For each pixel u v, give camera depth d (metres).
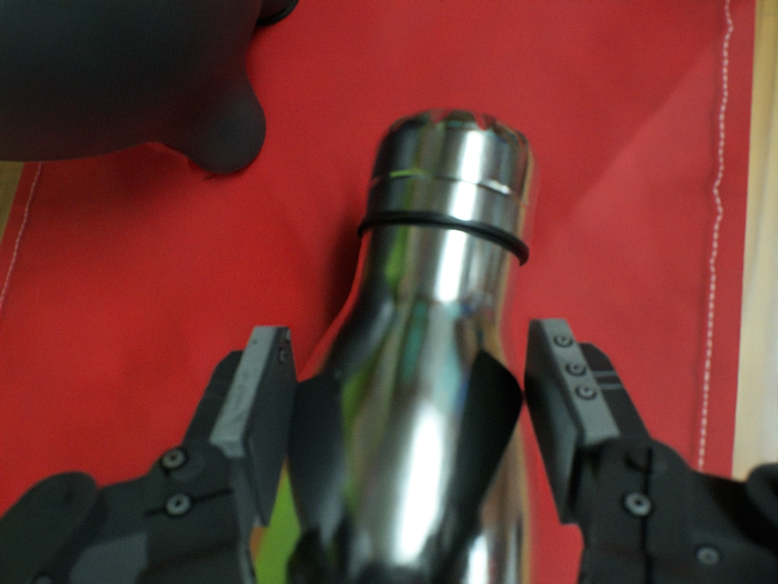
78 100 0.139
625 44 0.188
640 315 0.169
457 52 0.202
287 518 0.111
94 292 0.219
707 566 0.079
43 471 0.208
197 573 0.065
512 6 0.201
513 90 0.194
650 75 0.183
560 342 0.110
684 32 0.184
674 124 0.178
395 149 0.137
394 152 0.137
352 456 0.110
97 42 0.128
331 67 0.213
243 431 0.094
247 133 0.199
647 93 0.182
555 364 0.105
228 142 0.196
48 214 0.233
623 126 0.182
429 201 0.128
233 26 0.155
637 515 0.074
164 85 0.149
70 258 0.225
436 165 0.130
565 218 0.180
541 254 0.180
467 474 0.110
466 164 0.129
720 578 0.079
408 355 0.119
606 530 0.072
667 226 0.172
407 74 0.205
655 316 0.168
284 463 0.118
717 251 0.167
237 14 0.154
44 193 0.236
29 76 0.129
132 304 0.213
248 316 0.200
